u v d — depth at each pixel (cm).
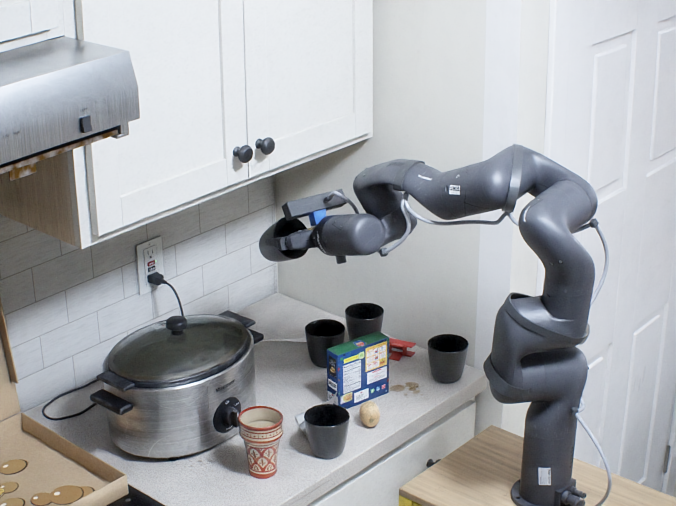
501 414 271.7
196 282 284.4
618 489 233.3
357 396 256.7
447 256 268.2
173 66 220.3
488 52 244.4
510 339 210.3
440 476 239.2
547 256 203.5
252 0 229.5
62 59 187.9
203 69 226.0
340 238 227.8
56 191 217.0
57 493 227.4
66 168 212.8
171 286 268.5
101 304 264.0
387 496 254.0
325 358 270.1
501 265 259.1
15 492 227.4
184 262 279.8
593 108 268.7
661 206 306.7
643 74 281.5
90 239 218.0
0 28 189.3
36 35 197.4
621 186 289.2
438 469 241.5
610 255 291.5
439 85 255.2
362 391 257.1
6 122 175.6
